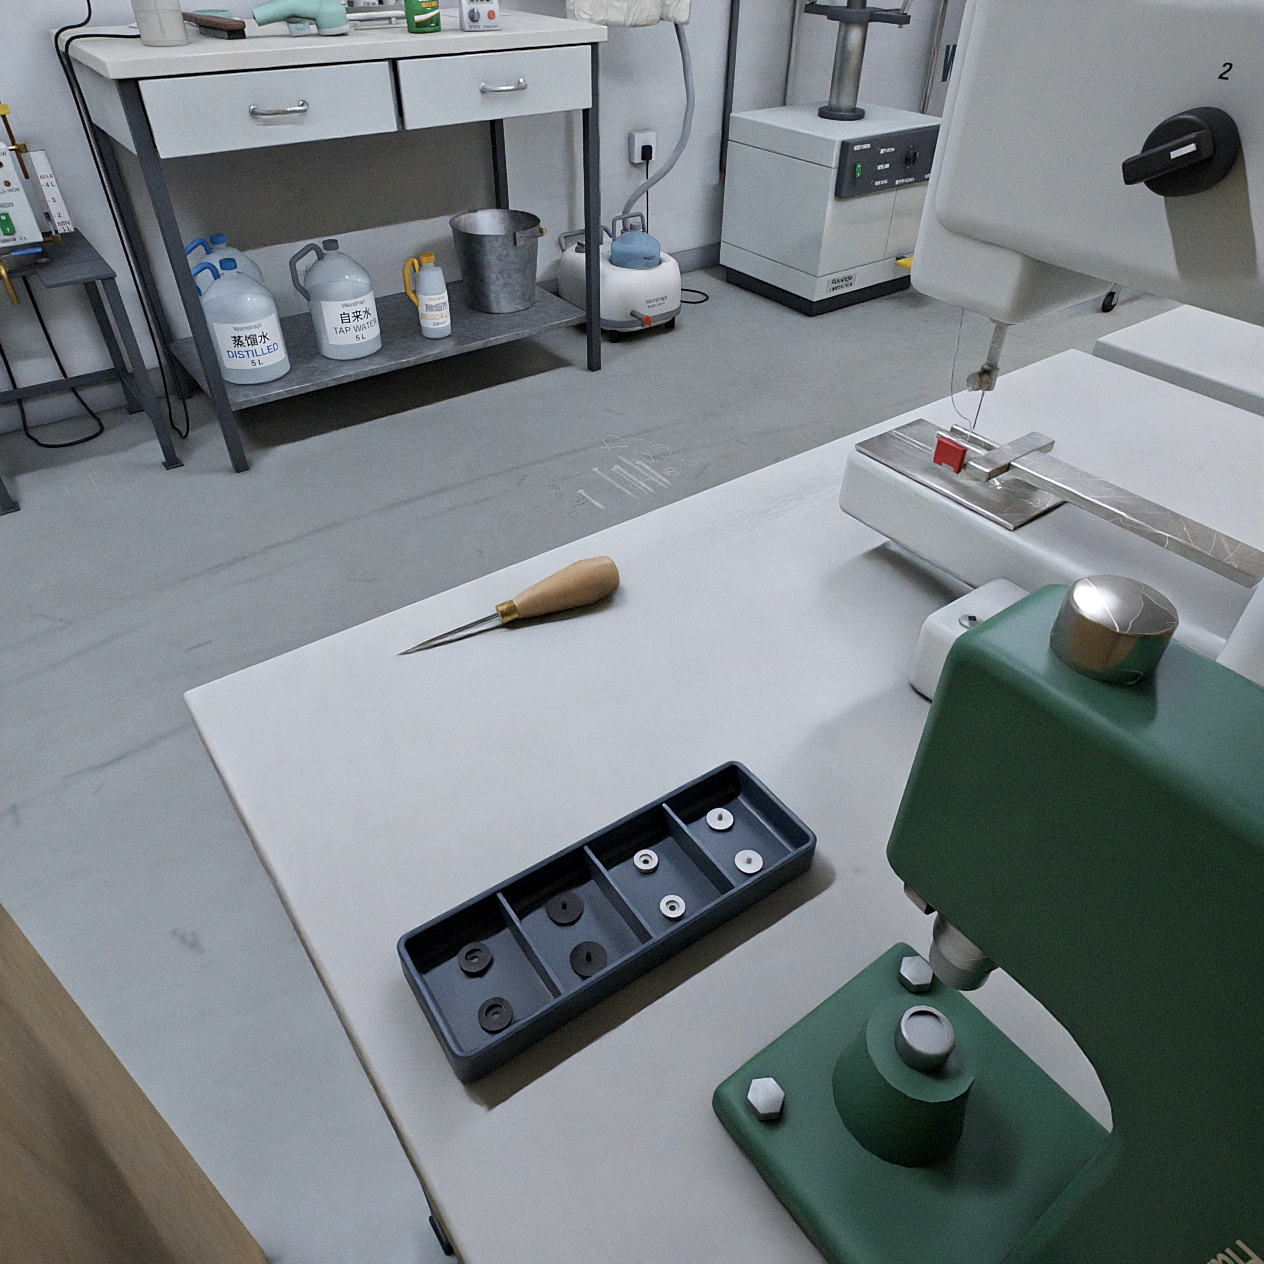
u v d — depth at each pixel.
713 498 0.631
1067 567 0.444
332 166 2.433
